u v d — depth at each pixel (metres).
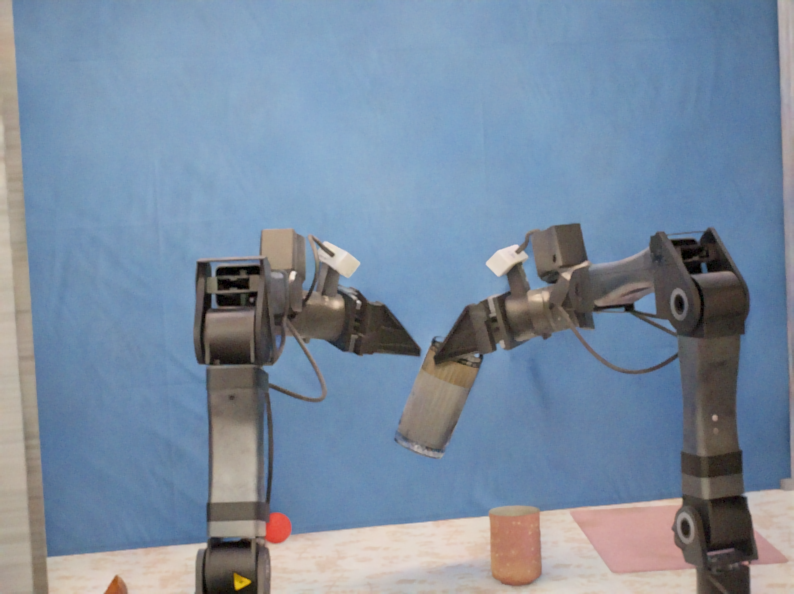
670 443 3.265
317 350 3.119
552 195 3.185
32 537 1.402
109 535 3.071
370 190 3.121
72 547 3.059
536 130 3.168
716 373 2.368
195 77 3.046
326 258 2.655
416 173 3.132
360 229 3.123
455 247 3.159
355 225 3.121
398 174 3.127
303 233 3.098
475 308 2.660
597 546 2.941
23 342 1.390
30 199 3.006
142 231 3.046
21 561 1.326
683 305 2.371
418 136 3.128
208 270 2.351
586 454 3.236
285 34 3.067
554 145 3.179
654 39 3.201
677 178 3.229
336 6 3.084
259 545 2.276
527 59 3.155
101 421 3.053
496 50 3.144
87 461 3.053
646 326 3.236
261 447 2.295
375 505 3.164
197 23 3.040
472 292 3.172
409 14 3.110
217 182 3.065
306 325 2.633
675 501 3.250
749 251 3.271
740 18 3.233
